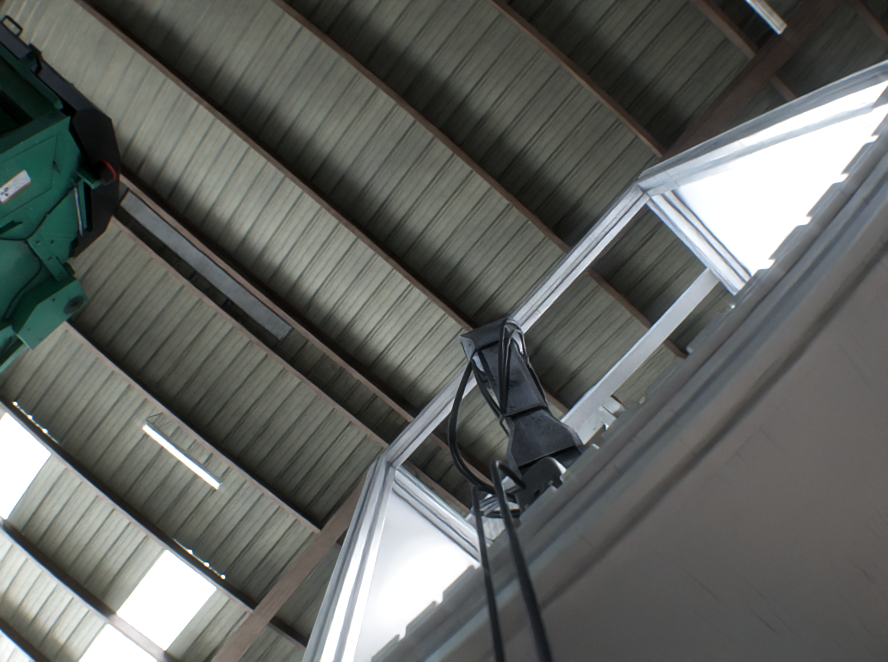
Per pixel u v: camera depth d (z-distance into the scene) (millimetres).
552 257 6063
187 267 6631
